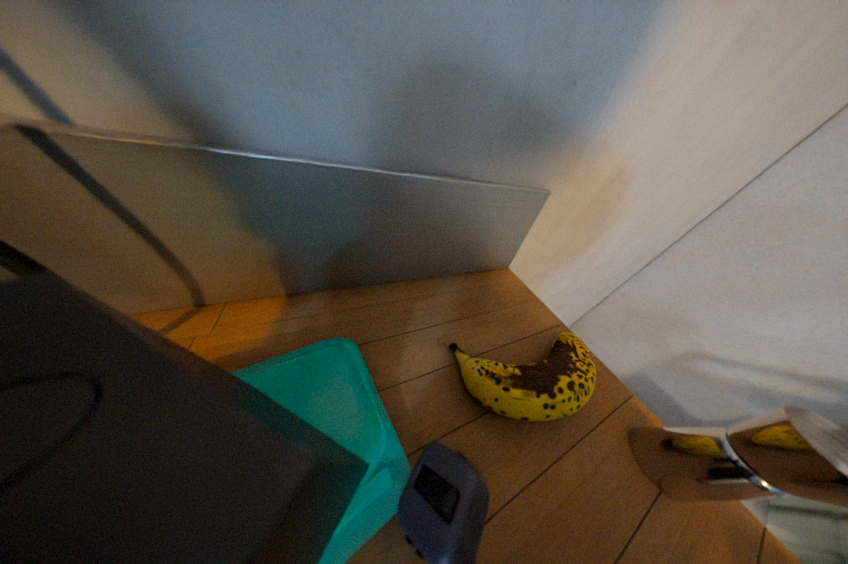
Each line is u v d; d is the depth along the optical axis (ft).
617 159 0.781
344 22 0.304
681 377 2.173
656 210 1.291
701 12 0.505
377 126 0.411
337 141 0.403
